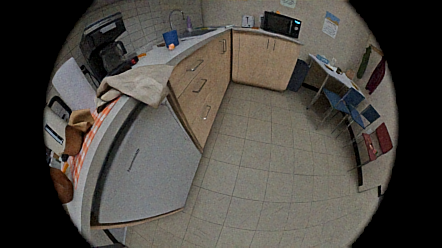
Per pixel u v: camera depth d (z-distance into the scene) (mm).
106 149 141
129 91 185
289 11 696
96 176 102
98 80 286
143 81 215
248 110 1345
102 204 106
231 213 712
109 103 194
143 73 223
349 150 827
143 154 304
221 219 683
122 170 209
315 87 1553
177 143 534
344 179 629
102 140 130
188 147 678
